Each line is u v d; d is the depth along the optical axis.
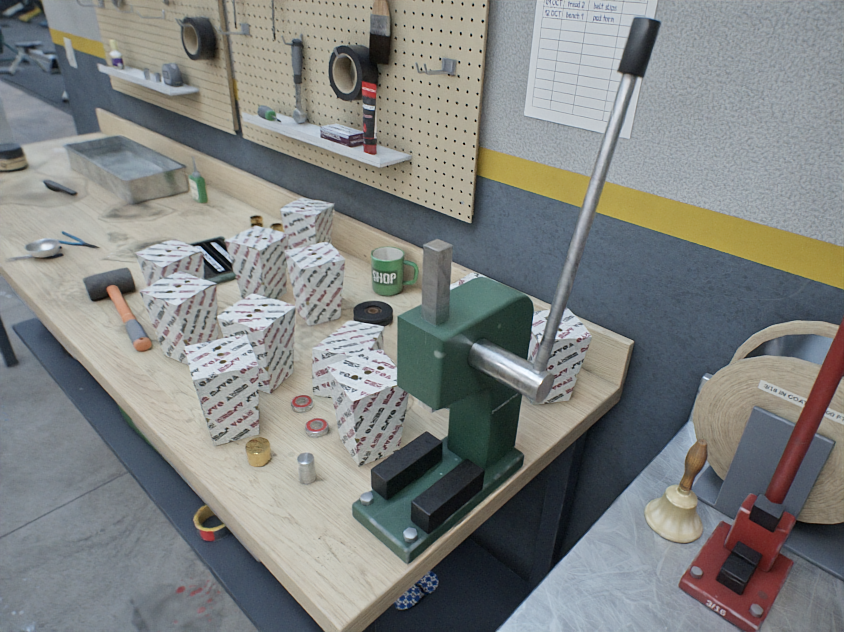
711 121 0.917
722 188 0.940
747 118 0.881
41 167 2.232
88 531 1.940
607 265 1.132
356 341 1.137
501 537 1.673
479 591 1.584
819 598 0.803
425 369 0.757
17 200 1.946
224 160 2.018
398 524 0.852
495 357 0.746
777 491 0.759
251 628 1.679
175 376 1.179
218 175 2.039
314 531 0.875
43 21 12.762
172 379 1.170
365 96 1.305
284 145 1.697
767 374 0.811
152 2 1.934
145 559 1.858
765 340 0.926
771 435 0.823
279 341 1.110
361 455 0.971
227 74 1.780
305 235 1.541
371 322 1.340
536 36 1.067
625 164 1.037
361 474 0.972
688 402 1.114
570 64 1.041
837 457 0.785
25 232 1.736
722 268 0.983
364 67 1.297
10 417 2.392
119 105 2.470
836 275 0.872
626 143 1.023
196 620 1.694
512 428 0.954
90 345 1.261
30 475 2.136
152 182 1.954
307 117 1.578
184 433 1.043
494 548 1.715
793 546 0.864
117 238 1.716
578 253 0.668
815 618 0.779
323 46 1.436
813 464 0.797
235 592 1.564
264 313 1.093
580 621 0.767
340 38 1.386
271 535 0.867
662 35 0.923
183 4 1.808
